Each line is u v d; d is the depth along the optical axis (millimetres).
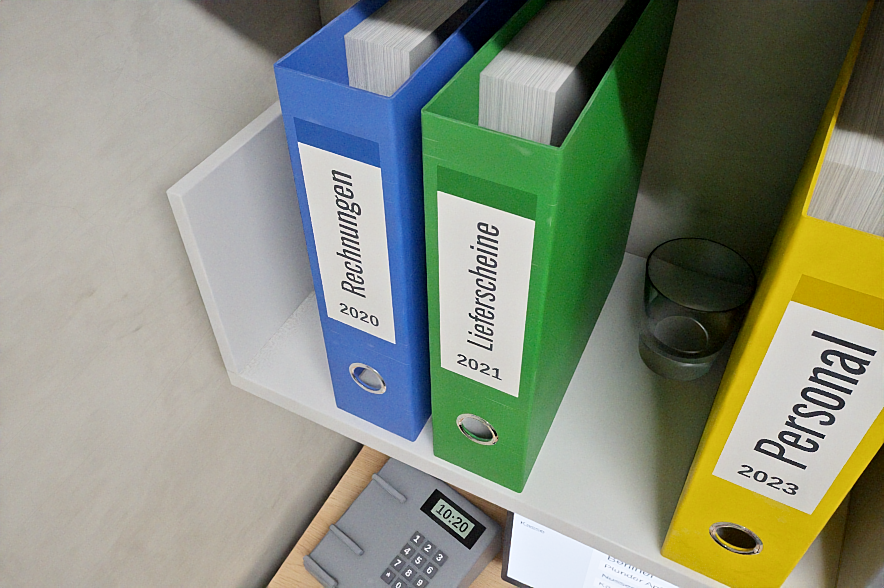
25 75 500
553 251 416
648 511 578
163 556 834
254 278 649
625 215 671
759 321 375
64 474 654
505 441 551
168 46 602
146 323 685
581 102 481
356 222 475
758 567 505
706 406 645
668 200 718
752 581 518
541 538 813
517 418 525
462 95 427
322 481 1160
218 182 565
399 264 482
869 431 385
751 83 609
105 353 651
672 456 612
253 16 680
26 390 587
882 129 393
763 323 373
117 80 568
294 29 739
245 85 701
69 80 531
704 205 703
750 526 481
